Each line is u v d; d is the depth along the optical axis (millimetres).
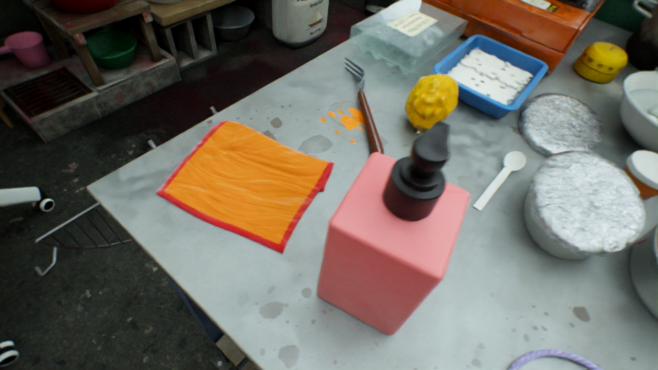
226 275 318
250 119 452
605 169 394
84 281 1083
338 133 452
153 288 1091
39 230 1174
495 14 584
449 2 624
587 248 324
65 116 1411
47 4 1363
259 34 2099
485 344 302
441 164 183
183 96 1676
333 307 309
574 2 595
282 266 329
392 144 449
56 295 1049
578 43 682
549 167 387
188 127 1548
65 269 1101
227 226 348
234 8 2089
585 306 334
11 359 923
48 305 1029
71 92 1473
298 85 507
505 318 319
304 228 357
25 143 1400
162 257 323
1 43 1505
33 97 1429
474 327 311
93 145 1429
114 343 984
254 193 377
